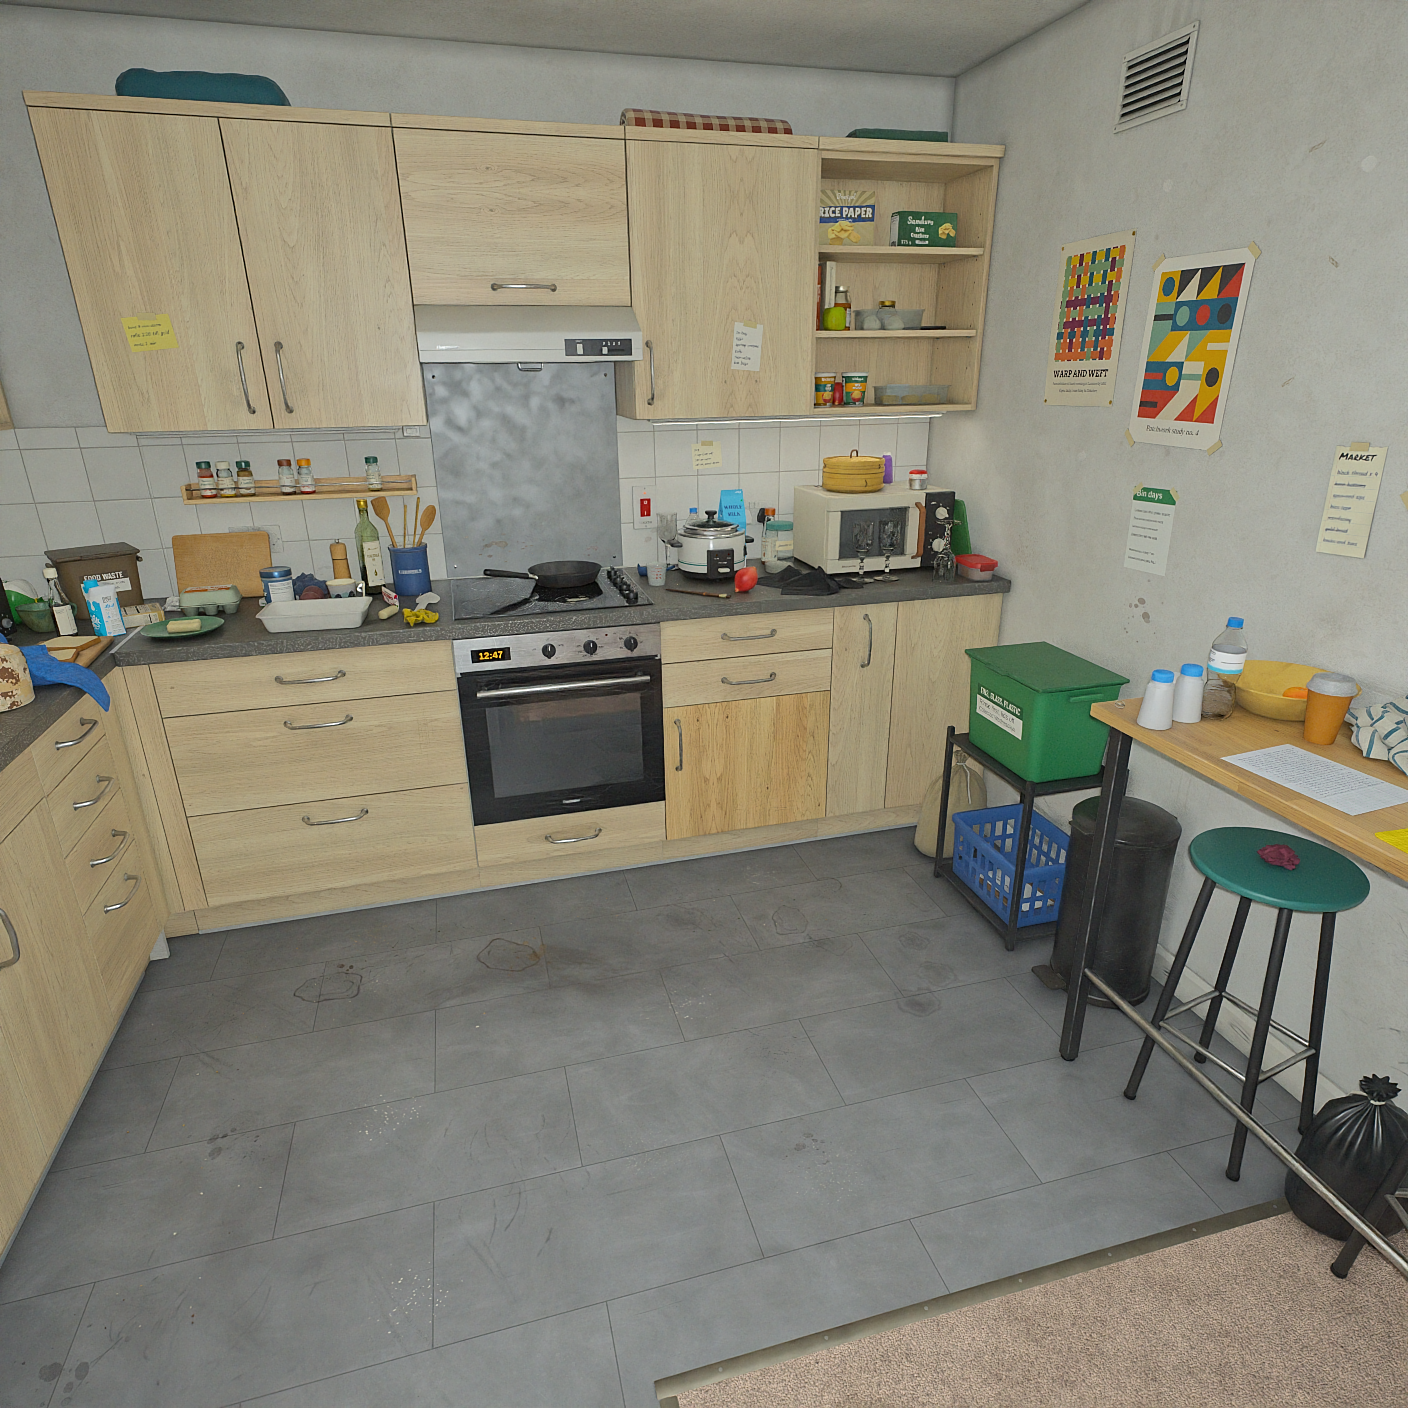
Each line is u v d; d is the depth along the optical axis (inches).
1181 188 82.53
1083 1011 82.85
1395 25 63.63
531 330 94.47
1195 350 82.78
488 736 103.26
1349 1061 75.51
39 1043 70.57
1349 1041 75.29
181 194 87.31
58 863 76.71
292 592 102.07
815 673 112.74
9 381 99.42
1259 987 83.56
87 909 81.39
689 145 97.43
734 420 110.47
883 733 118.55
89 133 83.99
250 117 86.57
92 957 81.12
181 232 88.32
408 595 109.87
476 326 93.66
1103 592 98.00
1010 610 115.00
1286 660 77.07
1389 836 52.70
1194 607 86.07
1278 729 68.16
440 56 99.61
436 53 99.42
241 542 109.26
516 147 93.26
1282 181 72.92
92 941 81.45
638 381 104.41
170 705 93.77
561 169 95.01
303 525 111.89
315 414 96.77
